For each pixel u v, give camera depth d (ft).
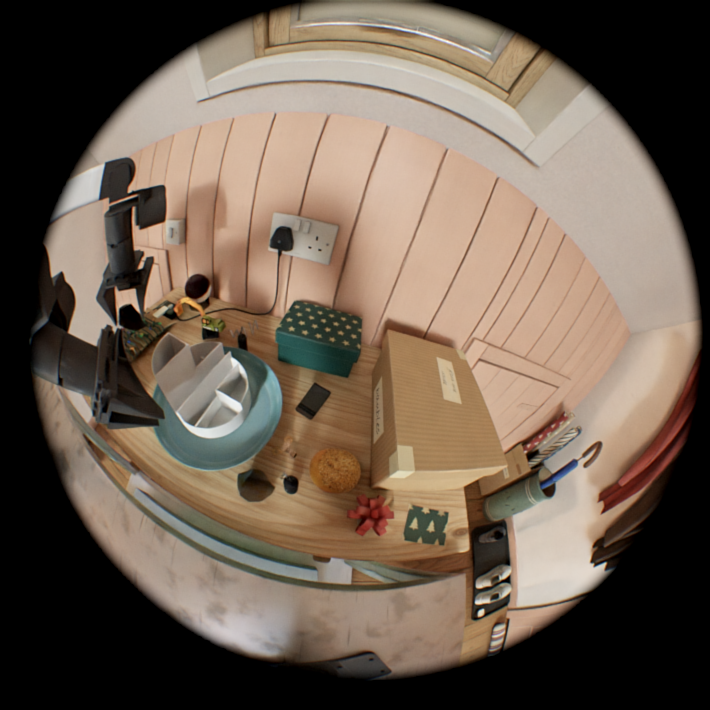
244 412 0.890
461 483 0.866
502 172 0.878
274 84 0.501
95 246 0.907
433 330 1.675
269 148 0.925
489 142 0.710
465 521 0.769
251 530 0.526
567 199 0.734
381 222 1.233
